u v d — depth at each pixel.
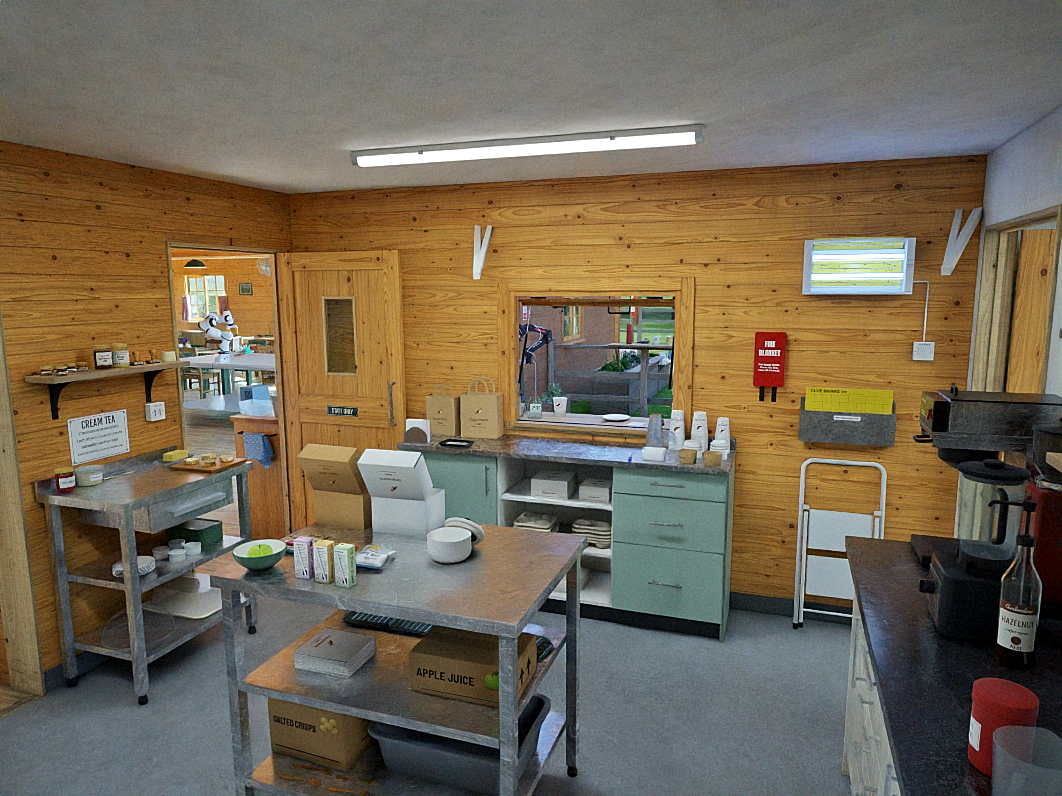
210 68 1.931
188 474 3.336
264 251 4.300
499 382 4.181
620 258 3.861
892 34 1.692
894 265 3.396
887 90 2.176
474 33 1.674
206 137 2.812
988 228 3.117
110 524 3.111
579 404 10.822
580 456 3.659
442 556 2.214
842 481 3.649
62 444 3.157
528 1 1.488
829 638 3.598
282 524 4.830
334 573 2.115
